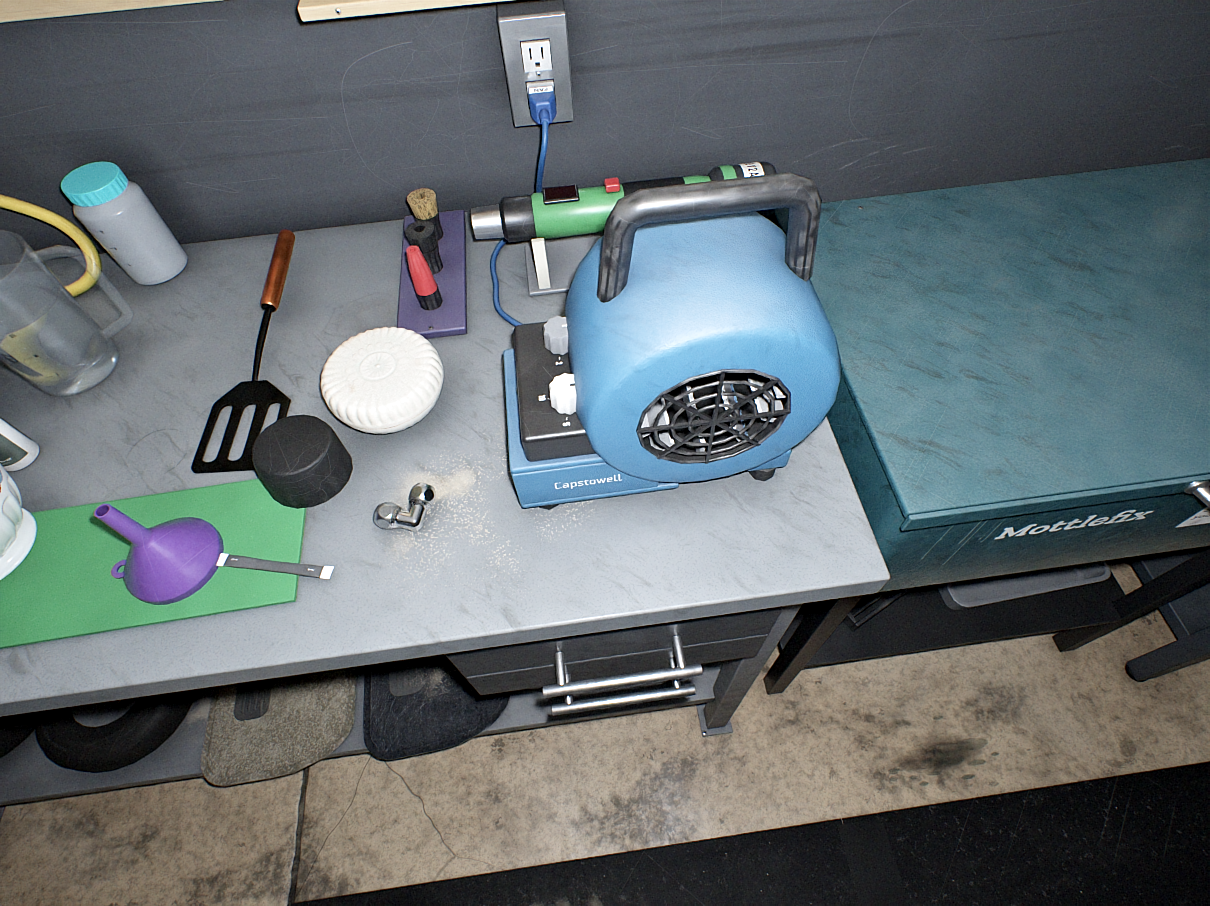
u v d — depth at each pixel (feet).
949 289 2.554
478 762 4.324
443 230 2.734
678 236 1.562
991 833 3.979
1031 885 3.828
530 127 2.634
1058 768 4.171
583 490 1.929
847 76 2.629
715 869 3.931
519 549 1.946
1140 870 3.847
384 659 1.869
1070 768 4.169
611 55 2.444
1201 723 4.284
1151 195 2.821
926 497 2.051
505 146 2.688
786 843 3.992
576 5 2.289
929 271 2.614
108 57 2.235
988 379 2.300
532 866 3.977
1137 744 4.230
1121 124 2.984
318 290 2.616
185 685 1.833
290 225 2.862
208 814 4.215
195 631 1.847
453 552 1.949
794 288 1.528
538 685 2.607
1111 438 2.145
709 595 1.846
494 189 2.845
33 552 1.990
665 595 1.851
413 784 4.266
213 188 2.675
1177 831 3.947
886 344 2.409
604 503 2.021
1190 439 2.131
